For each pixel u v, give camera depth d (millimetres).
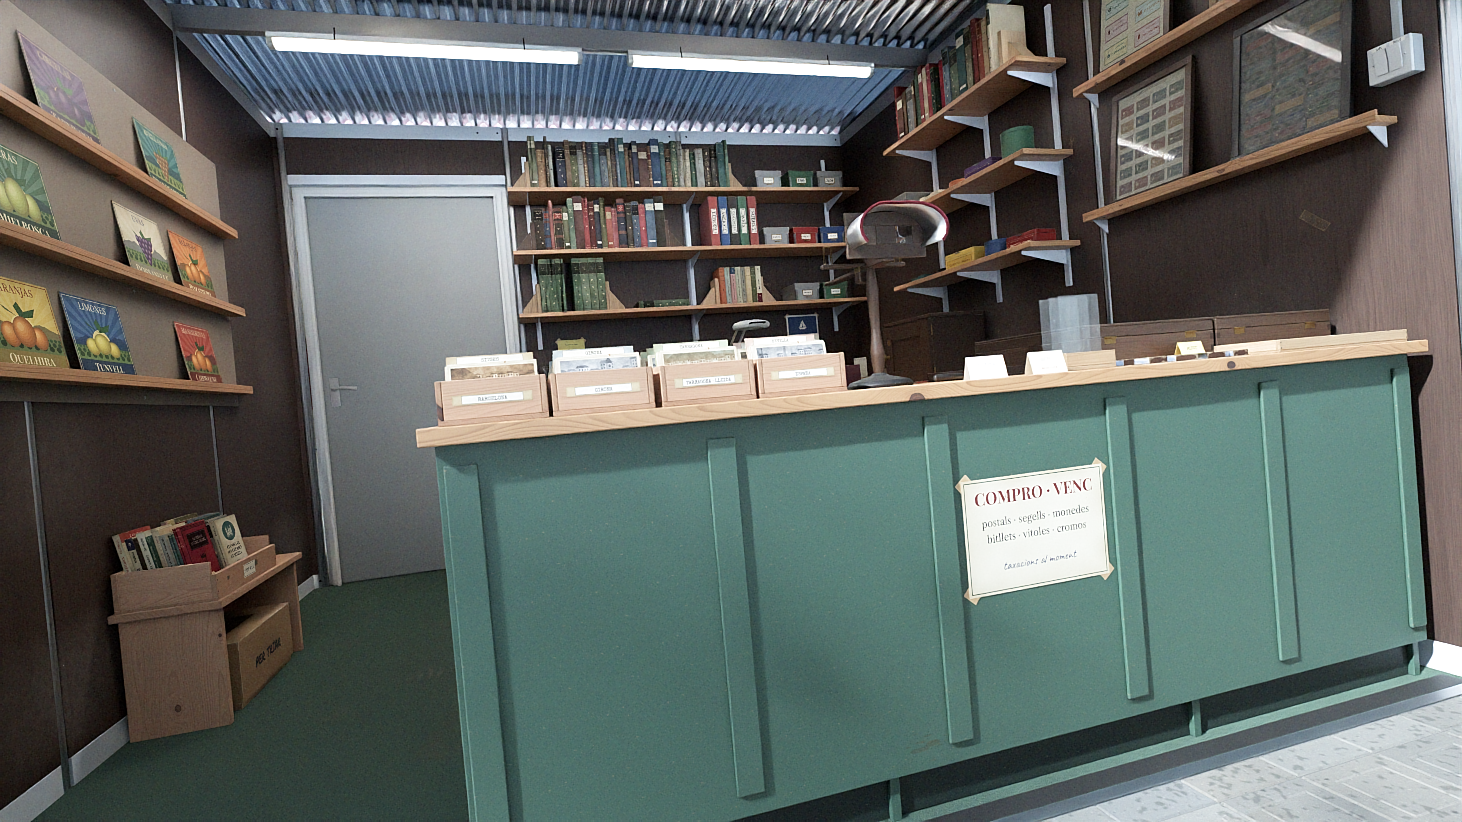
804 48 3272
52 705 1639
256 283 3169
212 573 2065
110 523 1925
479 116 3768
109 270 1927
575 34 2983
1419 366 1660
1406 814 1179
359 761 1685
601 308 3744
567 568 1103
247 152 3205
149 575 1900
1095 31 2417
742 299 3998
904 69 3438
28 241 1609
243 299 3002
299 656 2516
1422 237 1633
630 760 1127
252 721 1977
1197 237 2169
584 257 3824
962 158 3248
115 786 1666
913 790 1301
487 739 1060
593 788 1111
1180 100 2160
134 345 2114
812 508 1218
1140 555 1413
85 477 1836
